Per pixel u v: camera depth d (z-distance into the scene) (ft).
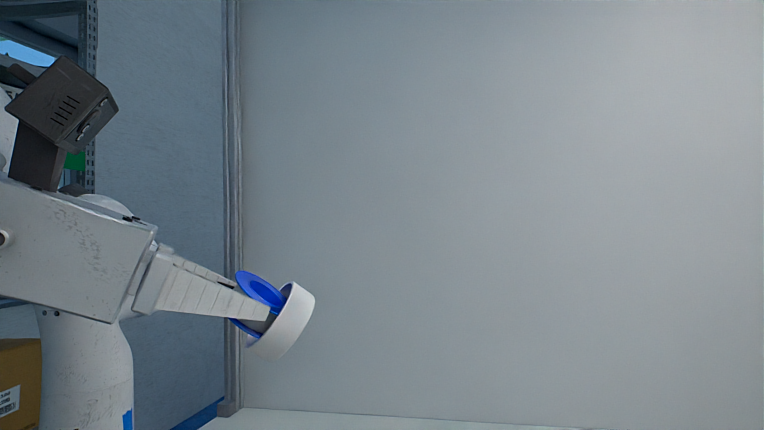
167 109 9.235
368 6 3.333
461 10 3.187
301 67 3.426
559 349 2.967
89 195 2.171
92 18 5.314
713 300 2.790
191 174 9.893
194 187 9.976
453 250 3.134
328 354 3.295
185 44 9.846
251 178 3.479
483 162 3.114
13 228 0.852
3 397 4.556
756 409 2.725
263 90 3.485
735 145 2.797
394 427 3.006
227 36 3.482
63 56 0.938
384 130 3.272
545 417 2.970
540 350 2.992
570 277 2.970
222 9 3.475
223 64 3.455
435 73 3.209
